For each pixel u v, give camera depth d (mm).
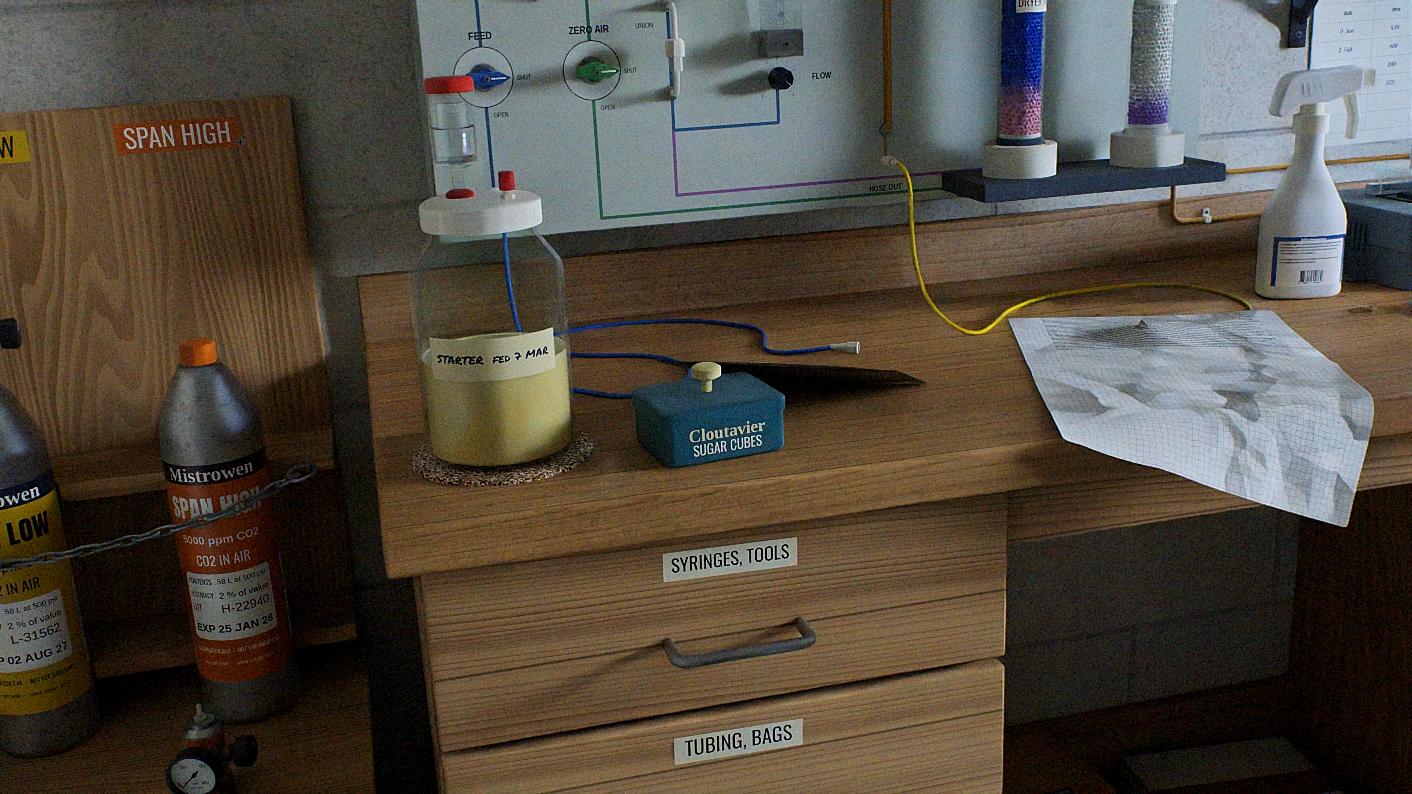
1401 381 1099
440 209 942
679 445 977
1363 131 1620
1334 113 1604
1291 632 1797
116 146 1270
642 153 1304
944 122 1371
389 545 898
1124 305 1388
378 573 1467
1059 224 1539
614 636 977
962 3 1343
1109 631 1729
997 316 1369
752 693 1018
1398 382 1097
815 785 1054
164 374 1337
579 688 981
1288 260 1361
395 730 1522
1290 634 1803
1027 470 1004
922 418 1067
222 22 1283
